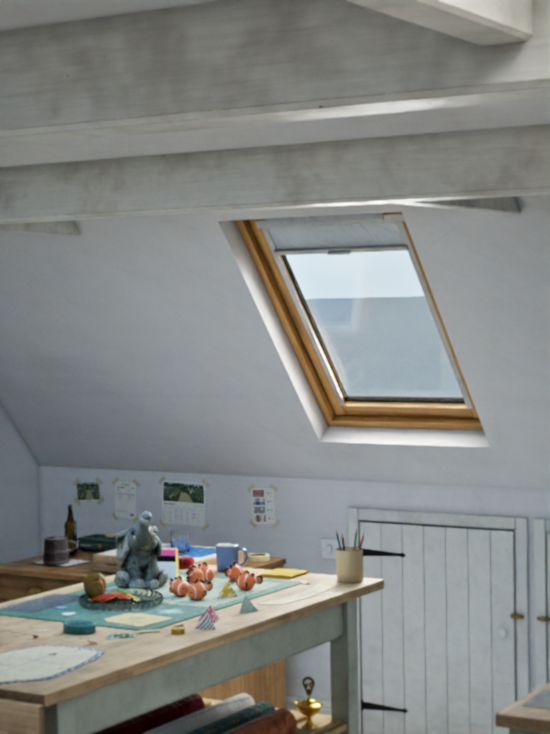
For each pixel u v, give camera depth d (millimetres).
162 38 2112
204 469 7158
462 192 3651
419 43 1917
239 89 2053
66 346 6929
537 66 1841
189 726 4993
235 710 5215
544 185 3547
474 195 3645
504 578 6425
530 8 1837
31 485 7634
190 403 6860
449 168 3665
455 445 6369
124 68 2146
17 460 7545
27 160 4182
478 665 6500
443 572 6565
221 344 6503
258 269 6238
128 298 6534
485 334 5863
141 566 5236
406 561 6652
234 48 2054
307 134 3668
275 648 4846
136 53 2135
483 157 3620
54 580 6479
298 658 6964
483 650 6485
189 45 2090
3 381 7304
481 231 5522
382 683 6734
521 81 1852
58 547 6618
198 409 6867
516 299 5679
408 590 6652
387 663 6718
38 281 6691
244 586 5152
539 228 5409
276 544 6999
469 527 6513
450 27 1748
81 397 7148
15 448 7532
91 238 6365
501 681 6449
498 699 6460
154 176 4096
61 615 4809
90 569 6535
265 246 6177
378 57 1947
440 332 6121
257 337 6383
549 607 6329
